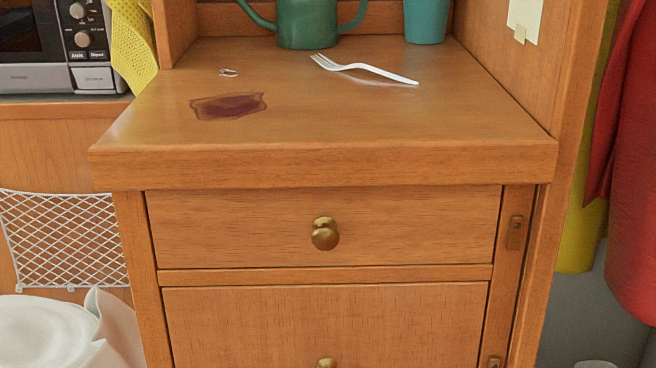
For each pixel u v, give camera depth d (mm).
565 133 508
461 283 606
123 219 562
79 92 1026
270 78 686
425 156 501
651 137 661
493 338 640
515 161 504
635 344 1204
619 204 724
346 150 497
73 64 1003
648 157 666
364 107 589
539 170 509
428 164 504
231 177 506
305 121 555
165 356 643
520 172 509
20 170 1068
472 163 505
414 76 688
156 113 579
